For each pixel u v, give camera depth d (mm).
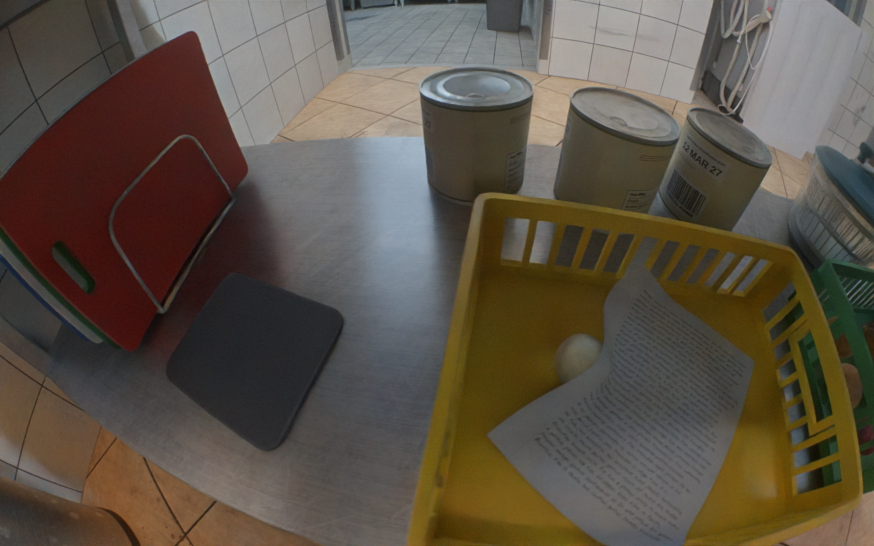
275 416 302
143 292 349
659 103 1313
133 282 330
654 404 289
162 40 515
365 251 439
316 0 1146
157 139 335
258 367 335
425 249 438
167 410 299
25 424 250
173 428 286
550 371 321
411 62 1587
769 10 706
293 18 1039
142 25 433
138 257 336
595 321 353
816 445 228
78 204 226
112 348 344
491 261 384
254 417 300
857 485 107
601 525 226
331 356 349
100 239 268
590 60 1333
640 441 269
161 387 316
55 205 193
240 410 303
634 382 306
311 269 424
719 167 357
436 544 186
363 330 369
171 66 318
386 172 546
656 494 235
